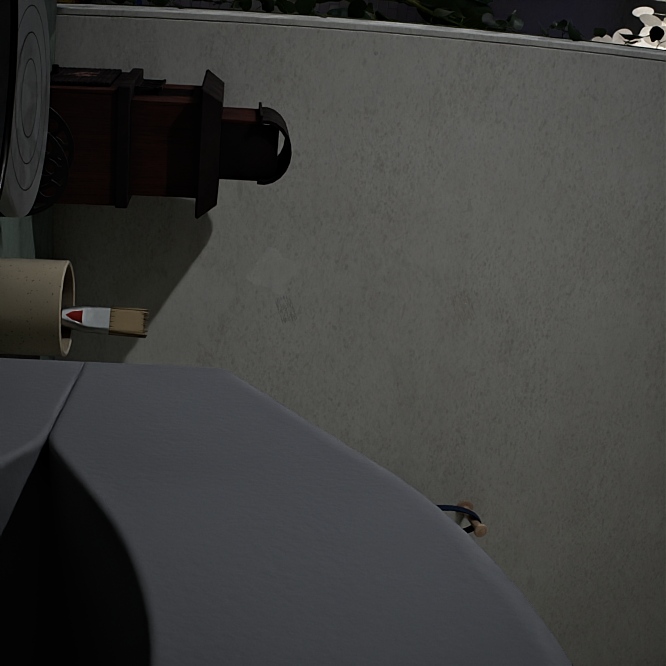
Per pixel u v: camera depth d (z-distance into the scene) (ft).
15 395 0.292
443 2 11.497
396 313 5.253
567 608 6.006
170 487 0.234
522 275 5.243
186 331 5.186
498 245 5.175
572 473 5.678
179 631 0.178
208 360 5.250
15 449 0.249
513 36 4.826
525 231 5.162
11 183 2.287
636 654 6.191
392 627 0.185
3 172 0.840
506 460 5.609
